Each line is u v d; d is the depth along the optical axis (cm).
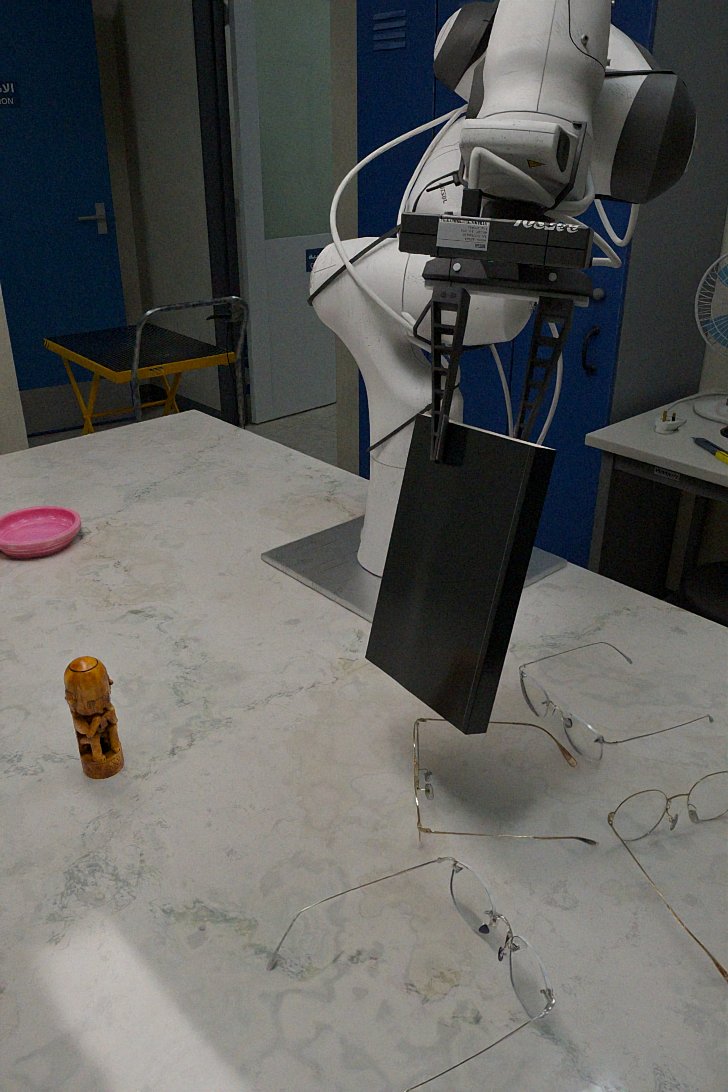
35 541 107.4
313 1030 51.2
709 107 185.4
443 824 67.2
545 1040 50.5
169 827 66.8
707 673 85.9
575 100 56.8
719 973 54.5
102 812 68.2
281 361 427.3
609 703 81.5
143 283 438.6
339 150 246.4
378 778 72.1
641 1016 51.8
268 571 106.3
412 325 88.8
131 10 373.2
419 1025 51.5
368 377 95.0
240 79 360.1
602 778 71.9
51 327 399.3
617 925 58.2
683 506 241.8
